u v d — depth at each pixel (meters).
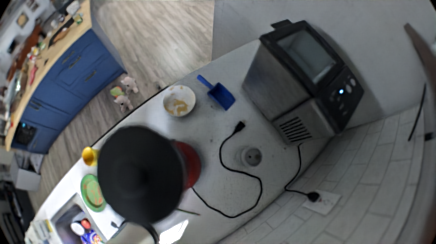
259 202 0.512
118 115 1.444
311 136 0.388
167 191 0.167
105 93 1.490
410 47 0.110
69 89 0.991
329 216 0.245
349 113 0.295
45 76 0.626
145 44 1.684
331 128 0.306
